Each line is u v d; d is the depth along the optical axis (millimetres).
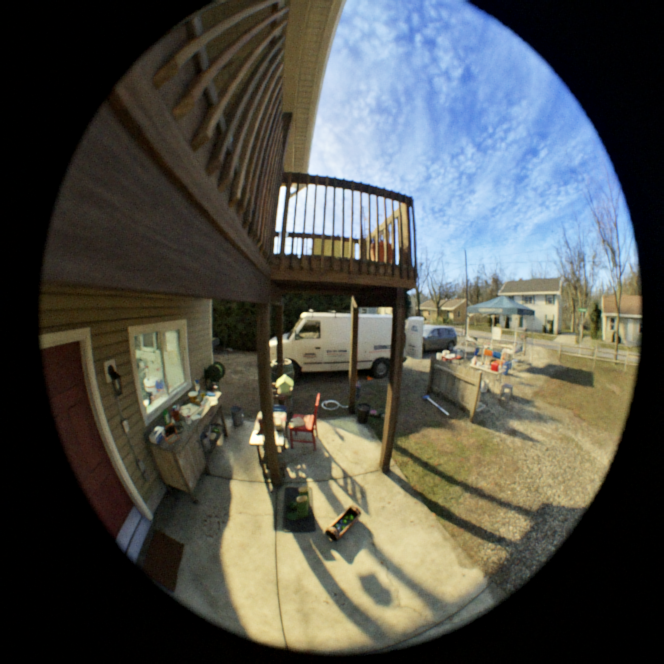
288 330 10039
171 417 1676
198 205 396
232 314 9451
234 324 9382
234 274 831
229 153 466
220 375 3239
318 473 2328
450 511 1369
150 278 248
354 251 4290
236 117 383
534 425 2221
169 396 1845
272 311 9879
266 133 809
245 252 930
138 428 1010
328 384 6014
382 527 1377
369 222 2161
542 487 794
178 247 345
